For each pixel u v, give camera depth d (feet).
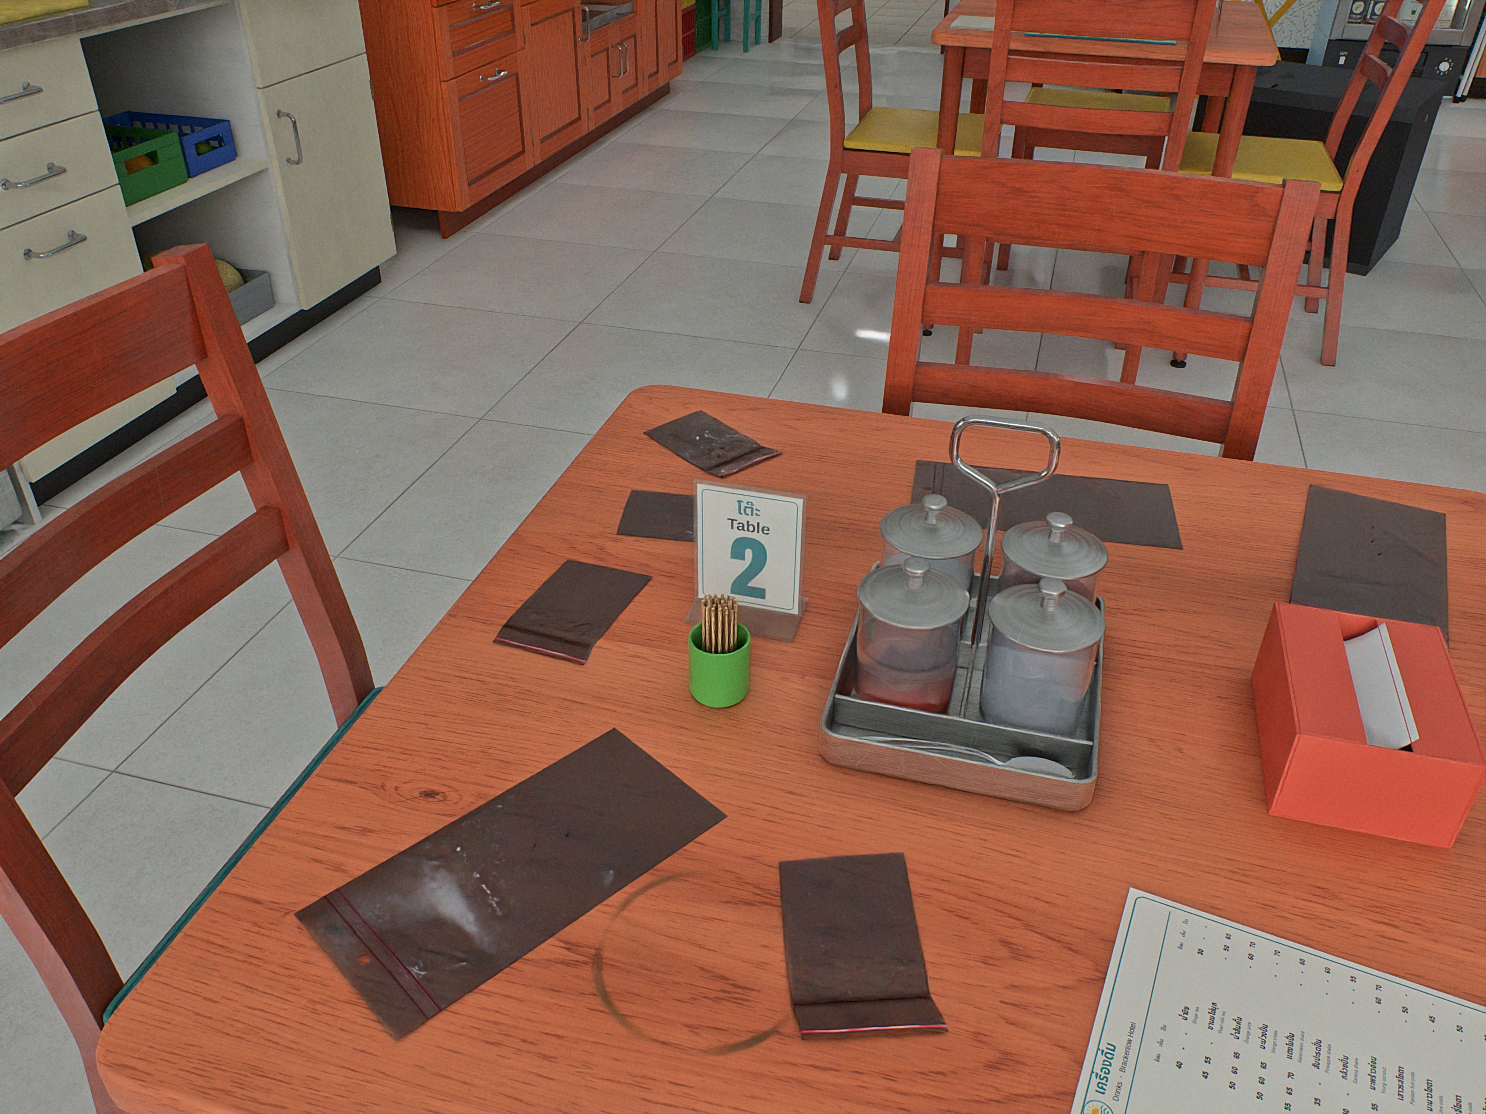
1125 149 10.804
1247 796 2.204
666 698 2.420
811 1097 1.691
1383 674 2.217
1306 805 2.131
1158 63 8.683
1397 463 8.458
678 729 2.341
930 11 24.780
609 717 2.369
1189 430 4.262
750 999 1.826
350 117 9.996
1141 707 2.413
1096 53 8.636
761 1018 1.798
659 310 10.726
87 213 7.485
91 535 2.956
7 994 4.667
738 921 1.950
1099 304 4.208
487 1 11.921
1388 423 8.987
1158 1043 1.764
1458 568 2.855
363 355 9.825
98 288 7.667
